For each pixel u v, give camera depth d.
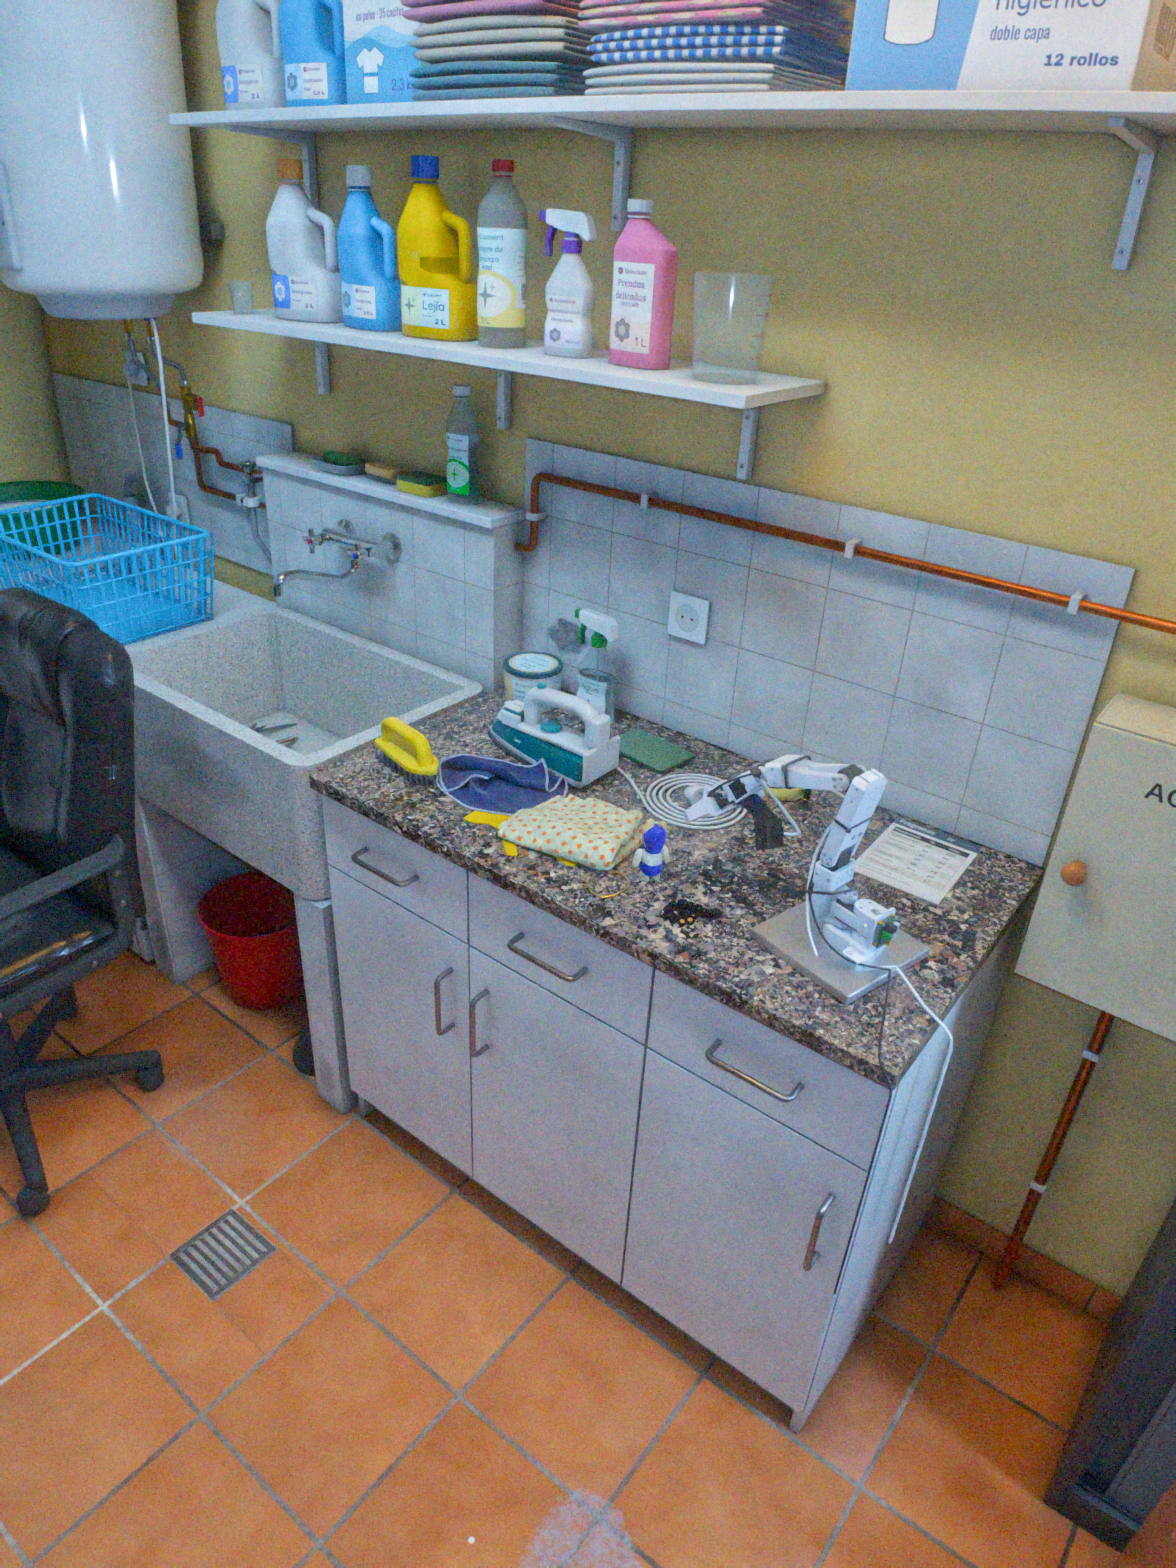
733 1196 1.533
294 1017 2.516
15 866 2.138
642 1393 1.743
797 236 1.521
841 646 1.720
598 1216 1.782
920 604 1.606
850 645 1.709
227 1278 1.894
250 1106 2.262
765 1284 1.563
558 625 2.101
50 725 1.958
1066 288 1.327
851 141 1.423
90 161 1.973
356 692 2.394
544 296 1.840
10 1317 1.798
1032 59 1.071
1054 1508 1.592
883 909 1.370
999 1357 1.823
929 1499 1.606
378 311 1.872
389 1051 2.030
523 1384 1.748
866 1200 1.391
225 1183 2.080
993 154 1.321
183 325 2.532
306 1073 2.350
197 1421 1.663
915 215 1.408
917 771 1.717
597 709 2.003
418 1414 1.694
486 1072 1.834
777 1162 1.444
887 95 1.151
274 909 2.661
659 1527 1.557
